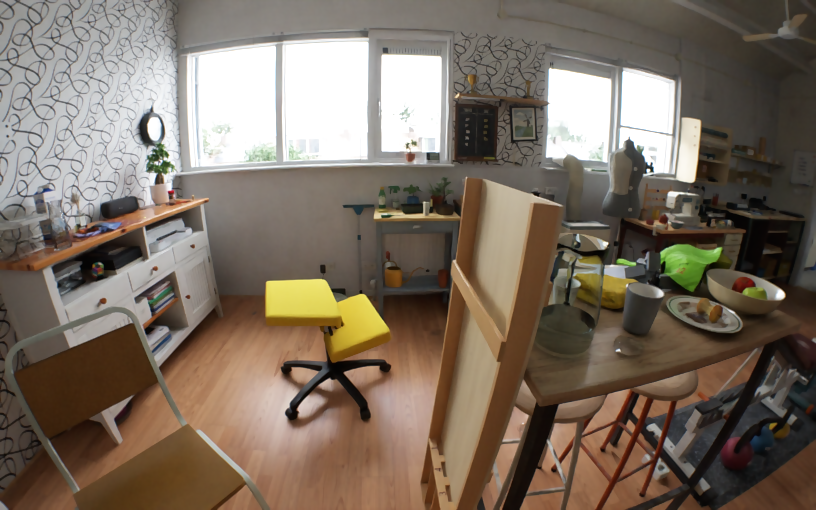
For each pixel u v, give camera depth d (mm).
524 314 469
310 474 1119
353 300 1800
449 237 2542
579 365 498
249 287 2693
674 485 925
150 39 1728
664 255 869
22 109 863
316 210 2563
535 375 483
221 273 2631
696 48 2403
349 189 2542
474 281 805
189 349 1864
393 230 2226
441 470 887
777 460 837
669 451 1048
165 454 697
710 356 473
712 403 938
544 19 2290
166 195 1911
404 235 2562
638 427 786
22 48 782
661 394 721
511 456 1223
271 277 2686
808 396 1107
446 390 958
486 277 717
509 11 2255
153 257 1511
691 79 2497
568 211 2539
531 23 2295
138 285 1367
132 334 759
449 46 2321
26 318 833
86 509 452
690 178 2581
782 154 2723
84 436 1010
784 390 1047
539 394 447
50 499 656
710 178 2631
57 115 1083
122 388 698
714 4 1890
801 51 1997
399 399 1600
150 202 1977
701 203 2790
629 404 1138
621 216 2380
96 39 1238
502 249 633
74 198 1208
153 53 1797
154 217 1496
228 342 1999
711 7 1881
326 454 1230
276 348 1988
